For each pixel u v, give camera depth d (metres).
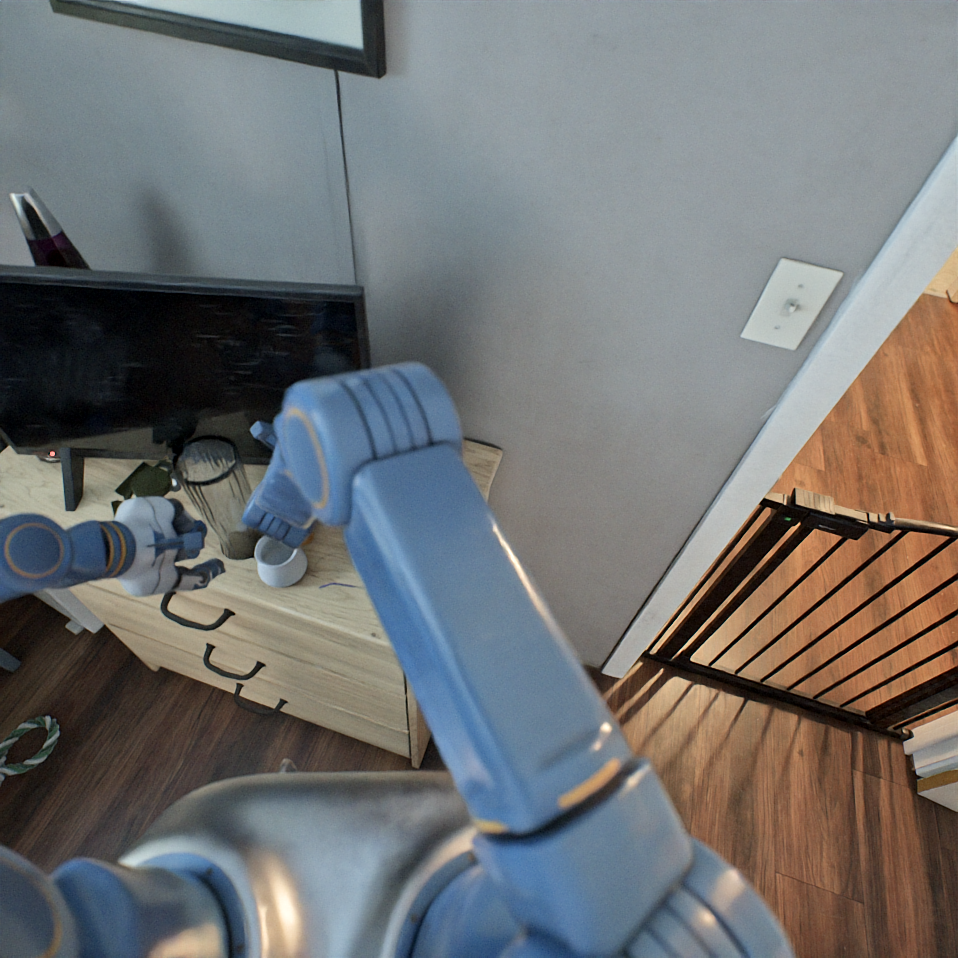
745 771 1.477
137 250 0.962
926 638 1.759
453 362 0.935
